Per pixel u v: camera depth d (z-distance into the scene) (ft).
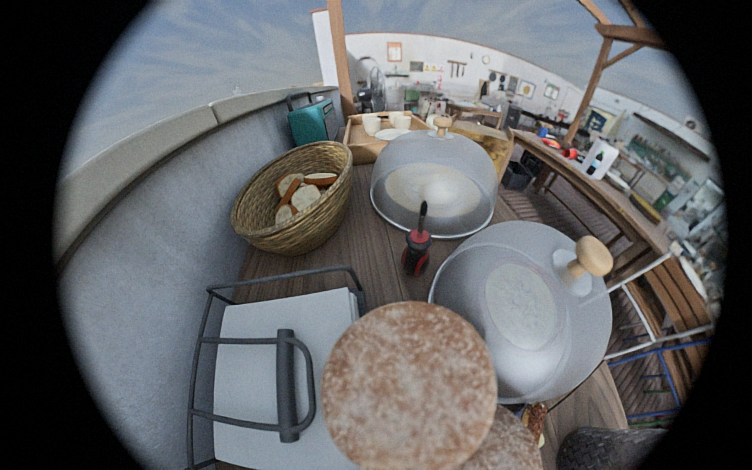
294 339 0.358
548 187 5.698
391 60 11.212
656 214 1.327
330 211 0.621
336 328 0.422
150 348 0.171
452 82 13.356
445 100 9.350
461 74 12.642
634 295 1.392
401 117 1.690
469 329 0.275
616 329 2.066
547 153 3.188
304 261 0.701
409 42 9.979
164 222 0.300
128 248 0.171
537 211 5.113
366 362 0.254
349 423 0.172
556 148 3.434
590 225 4.586
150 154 0.197
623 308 2.323
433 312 0.323
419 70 12.211
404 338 0.279
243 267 0.679
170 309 0.277
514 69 11.677
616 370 1.477
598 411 0.194
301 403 0.285
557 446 0.179
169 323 0.260
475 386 0.183
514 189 5.888
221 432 0.181
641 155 7.931
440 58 11.317
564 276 0.257
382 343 0.282
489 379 0.191
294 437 0.207
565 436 0.191
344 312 0.452
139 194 0.205
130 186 0.168
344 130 2.096
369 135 1.698
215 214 0.550
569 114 15.256
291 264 0.691
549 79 11.878
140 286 0.194
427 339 0.266
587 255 0.204
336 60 2.998
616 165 9.593
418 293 0.598
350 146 1.141
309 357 0.333
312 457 0.196
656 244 1.016
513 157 8.456
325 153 1.044
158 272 0.262
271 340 0.346
